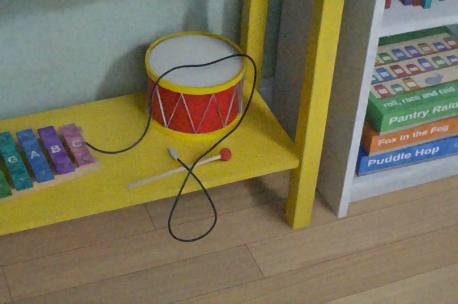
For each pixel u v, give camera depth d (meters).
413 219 1.693
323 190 1.719
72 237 1.618
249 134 1.609
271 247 1.624
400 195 1.741
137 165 1.534
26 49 1.595
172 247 1.612
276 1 1.736
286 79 1.774
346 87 1.547
